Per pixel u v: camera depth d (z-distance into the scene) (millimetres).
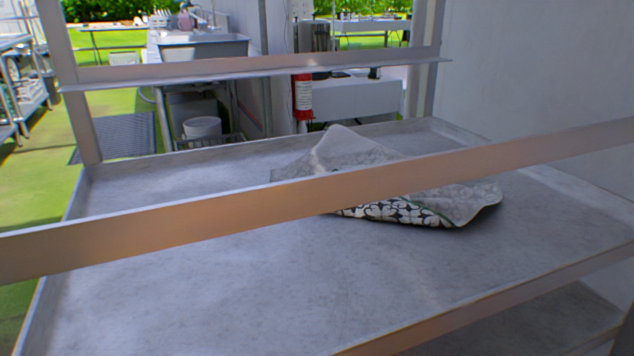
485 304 335
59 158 3348
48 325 322
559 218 488
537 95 758
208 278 386
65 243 170
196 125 3219
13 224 2383
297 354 304
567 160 720
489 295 331
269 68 637
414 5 819
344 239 447
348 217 491
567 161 721
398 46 10464
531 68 761
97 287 373
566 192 547
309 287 374
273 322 334
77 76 535
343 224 476
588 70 655
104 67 541
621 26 597
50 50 509
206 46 2138
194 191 556
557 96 717
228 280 383
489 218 488
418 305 352
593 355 736
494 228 467
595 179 677
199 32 4547
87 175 570
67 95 537
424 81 784
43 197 2702
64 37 510
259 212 205
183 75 587
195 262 409
